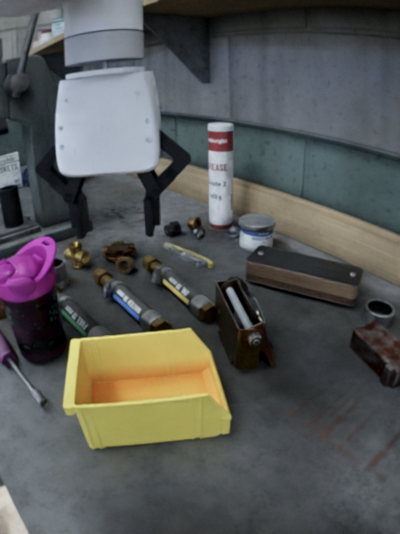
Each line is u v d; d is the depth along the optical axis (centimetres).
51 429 39.2
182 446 37.8
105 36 27.8
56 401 43.1
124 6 27.1
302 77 67.7
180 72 95.9
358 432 37.5
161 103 107.4
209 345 52.4
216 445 37.8
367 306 55.0
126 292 59.2
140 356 44.7
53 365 48.8
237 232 83.2
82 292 64.9
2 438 37.2
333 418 39.8
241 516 29.9
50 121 75.3
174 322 57.2
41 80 69.9
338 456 35.0
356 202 68.6
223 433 38.4
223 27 77.9
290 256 64.7
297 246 79.1
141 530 28.7
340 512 29.0
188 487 33.2
